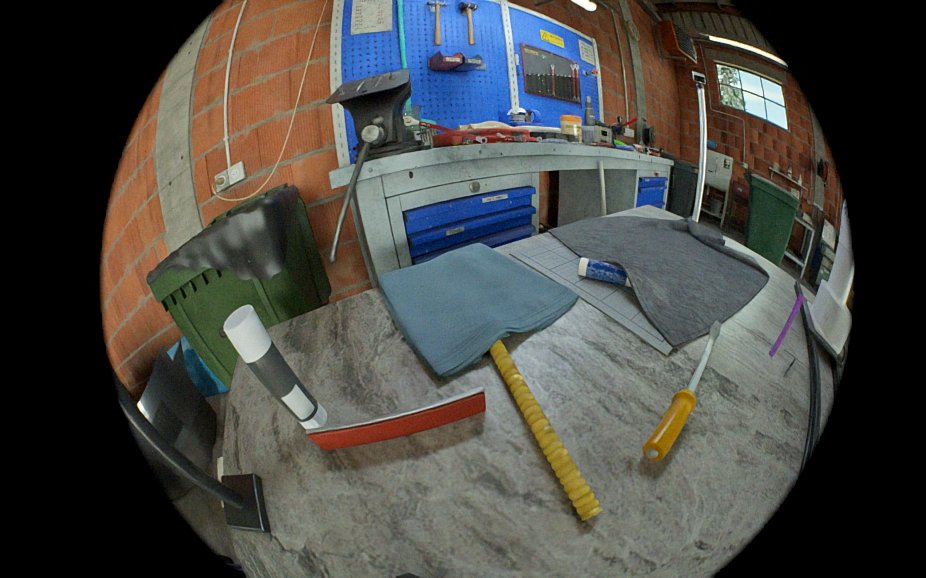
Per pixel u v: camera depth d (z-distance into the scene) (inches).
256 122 24.22
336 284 47.63
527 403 6.86
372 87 11.58
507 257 15.18
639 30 54.69
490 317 10.43
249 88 19.22
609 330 9.88
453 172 22.76
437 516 4.31
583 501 3.91
